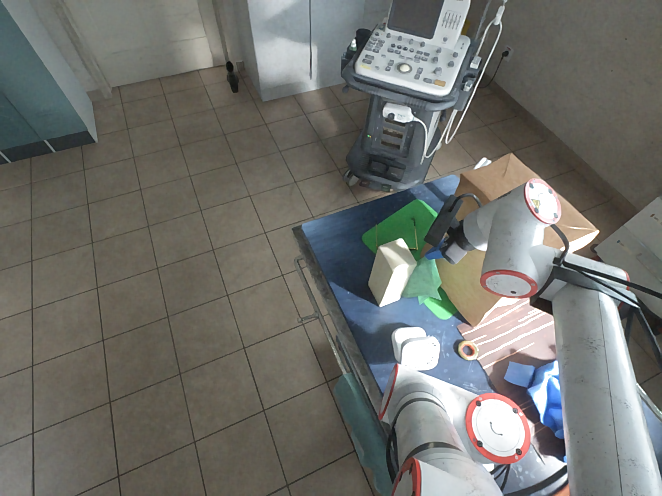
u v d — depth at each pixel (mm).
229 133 2459
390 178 2057
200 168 2275
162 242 1972
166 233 2005
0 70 1837
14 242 1938
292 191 2201
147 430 1485
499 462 612
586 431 364
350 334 995
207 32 2632
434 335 957
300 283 1870
